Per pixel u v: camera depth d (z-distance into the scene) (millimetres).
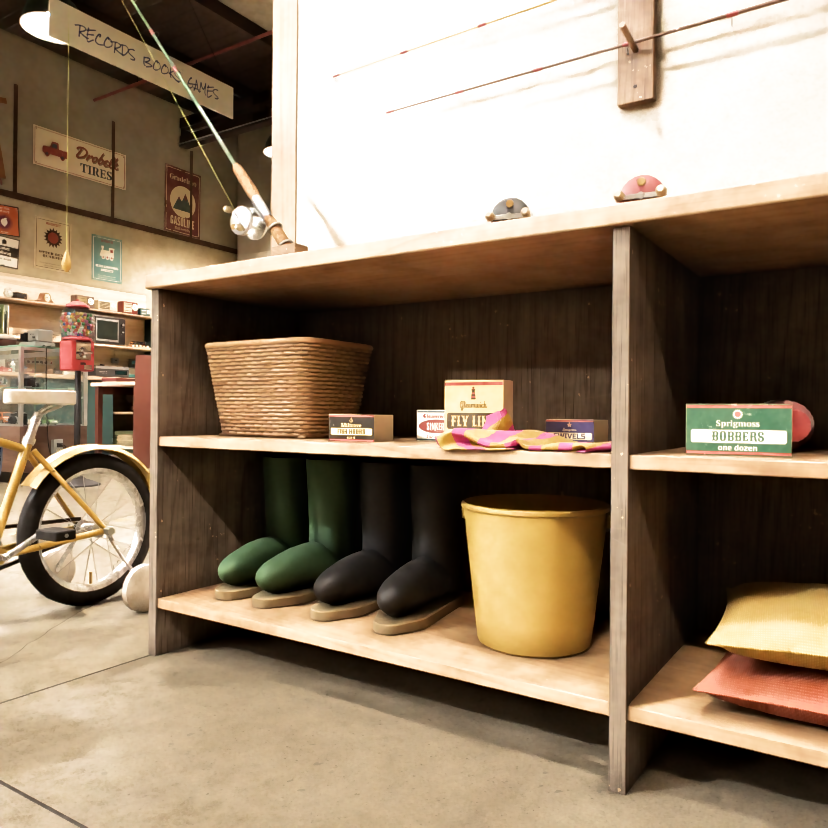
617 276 990
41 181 8376
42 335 5232
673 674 1105
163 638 1538
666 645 1155
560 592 1159
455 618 1396
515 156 1569
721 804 960
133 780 1009
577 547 1160
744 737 903
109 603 1933
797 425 1064
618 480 987
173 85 5547
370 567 1439
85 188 8834
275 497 1649
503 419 1182
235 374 1524
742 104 1321
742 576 1300
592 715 1240
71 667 1449
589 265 1249
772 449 955
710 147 1350
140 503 2053
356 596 1432
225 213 10692
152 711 1241
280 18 1946
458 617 1403
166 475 1542
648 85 1393
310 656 1527
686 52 1375
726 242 1075
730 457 938
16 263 8130
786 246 1097
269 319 1794
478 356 1596
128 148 9328
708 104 1353
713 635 960
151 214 9623
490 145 1602
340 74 1816
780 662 921
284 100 1936
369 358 1587
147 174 9568
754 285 1292
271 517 1658
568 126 1503
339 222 1835
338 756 1084
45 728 1171
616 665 987
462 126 1641
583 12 1487
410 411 1693
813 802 967
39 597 1988
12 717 1212
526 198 1554
